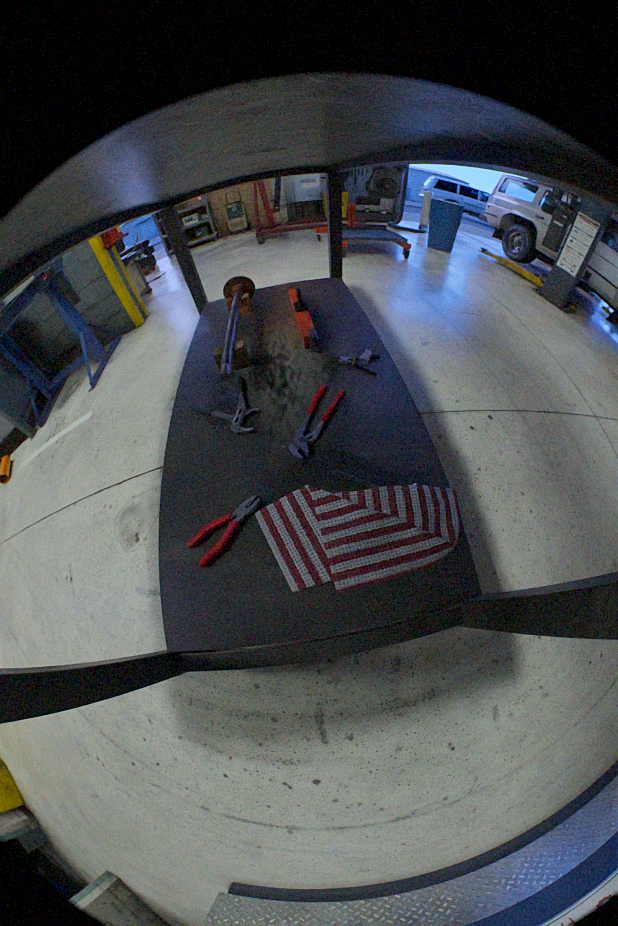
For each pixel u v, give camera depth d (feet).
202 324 2.686
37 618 2.129
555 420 2.948
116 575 2.362
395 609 1.630
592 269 2.980
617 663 1.885
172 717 1.929
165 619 1.608
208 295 4.254
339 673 2.113
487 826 1.388
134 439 2.912
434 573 1.691
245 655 1.594
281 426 2.044
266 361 2.312
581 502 2.553
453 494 1.843
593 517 2.491
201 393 2.214
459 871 1.001
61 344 3.090
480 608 1.404
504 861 0.840
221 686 2.062
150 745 1.788
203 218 5.623
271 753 1.864
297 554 1.719
